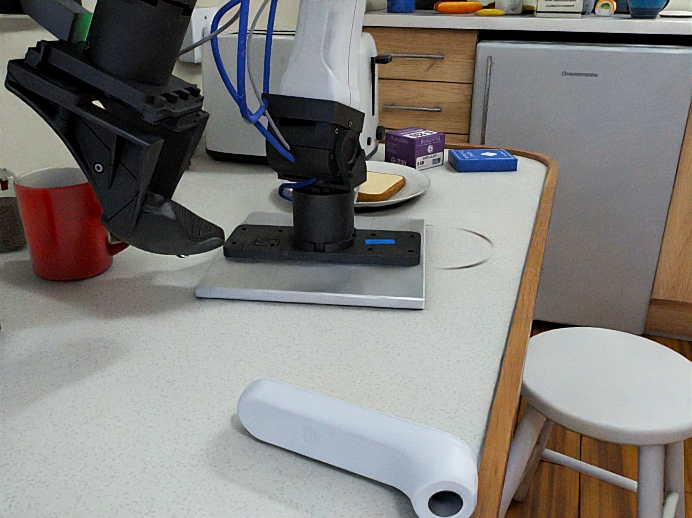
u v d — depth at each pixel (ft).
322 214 2.114
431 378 1.617
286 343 1.766
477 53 5.896
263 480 1.290
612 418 3.027
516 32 6.708
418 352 1.728
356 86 2.060
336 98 1.941
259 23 4.461
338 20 1.932
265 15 4.528
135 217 1.475
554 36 6.293
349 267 2.125
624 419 3.022
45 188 1.973
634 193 5.904
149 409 1.498
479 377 1.622
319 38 1.944
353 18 1.995
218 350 1.732
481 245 2.410
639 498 3.139
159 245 1.578
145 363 1.674
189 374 1.628
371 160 3.498
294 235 2.213
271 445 1.385
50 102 1.410
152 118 1.370
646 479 3.089
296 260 2.173
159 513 1.211
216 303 1.978
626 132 5.738
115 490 1.264
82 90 1.400
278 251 2.167
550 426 4.071
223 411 1.492
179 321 1.875
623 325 6.389
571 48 5.636
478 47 5.873
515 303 1.987
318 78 1.950
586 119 5.803
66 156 2.910
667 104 5.556
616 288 6.276
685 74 5.432
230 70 3.241
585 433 3.036
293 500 1.242
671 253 6.122
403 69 6.284
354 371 1.644
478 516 1.172
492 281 2.128
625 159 5.823
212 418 1.468
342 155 1.970
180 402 1.522
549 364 3.451
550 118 5.896
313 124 1.969
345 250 2.170
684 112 5.538
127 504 1.231
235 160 3.422
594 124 5.797
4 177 2.246
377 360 1.691
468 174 3.262
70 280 2.102
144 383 1.592
